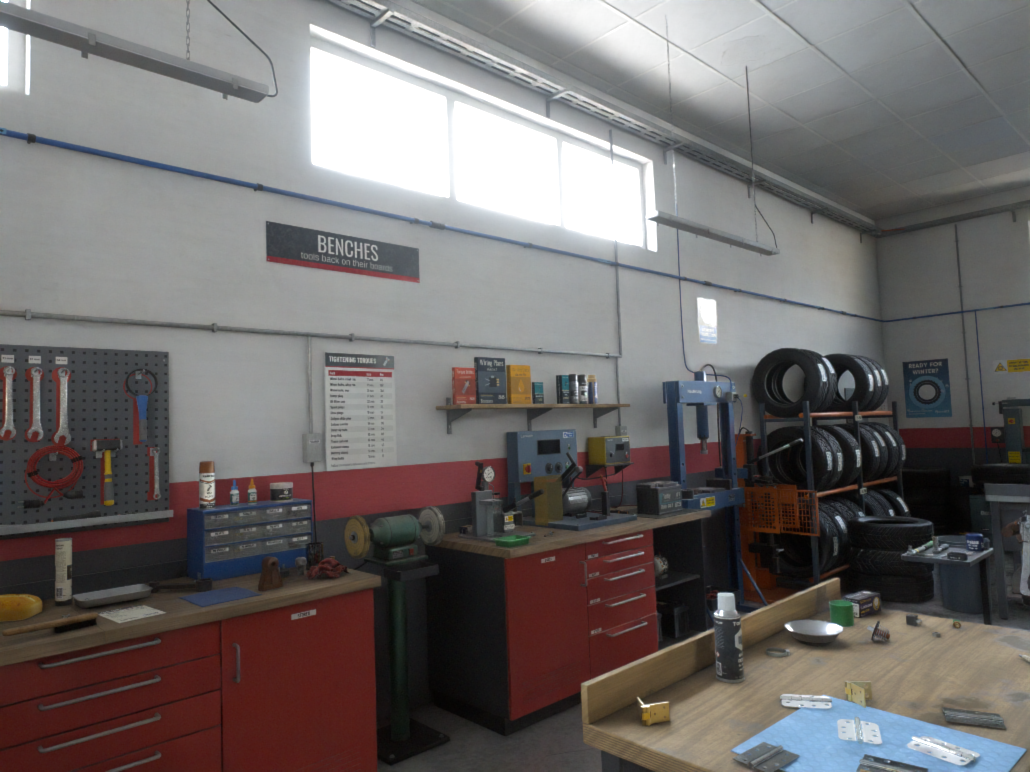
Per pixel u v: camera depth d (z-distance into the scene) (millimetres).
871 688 1535
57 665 2071
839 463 6129
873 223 9005
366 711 2801
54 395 2693
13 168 2684
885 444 6968
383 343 3775
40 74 2767
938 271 8489
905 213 8751
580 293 4926
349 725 2746
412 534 3394
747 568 5939
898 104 5676
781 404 6238
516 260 4514
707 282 5975
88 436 2762
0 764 1996
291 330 3417
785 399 6577
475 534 3694
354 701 2768
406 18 3828
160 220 3037
